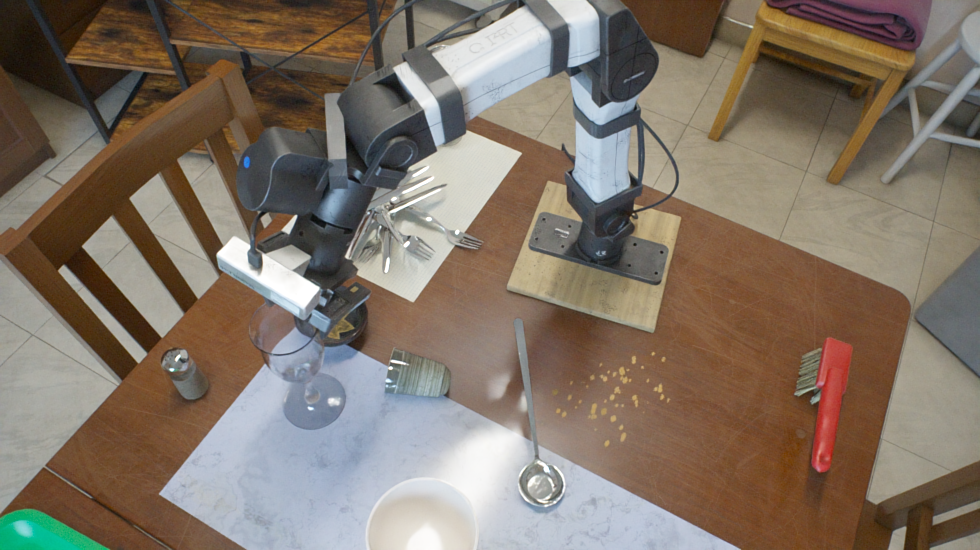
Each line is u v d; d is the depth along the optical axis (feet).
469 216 3.569
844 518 2.805
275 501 2.741
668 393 3.076
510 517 2.747
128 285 6.198
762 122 7.693
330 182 2.007
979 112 7.429
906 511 3.596
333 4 6.162
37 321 5.962
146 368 3.033
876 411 3.070
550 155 3.828
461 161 3.774
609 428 2.975
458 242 3.461
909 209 7.089
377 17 5.423
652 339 3.222
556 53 2.086
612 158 2.732
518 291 3.311
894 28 5.987
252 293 3.265
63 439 5.407
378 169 1.998
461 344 3.165
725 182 7.179
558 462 2.878
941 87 7.231
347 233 2.203
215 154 3.545
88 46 6.238
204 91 3.259
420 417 2.960
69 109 7.356
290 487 2.774
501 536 2.706
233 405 2.952
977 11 6.509
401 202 3.481
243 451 2.845
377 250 3.397
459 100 2.003
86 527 2.660
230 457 2.829
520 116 7.575
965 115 7.689
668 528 2.750
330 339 3.087
